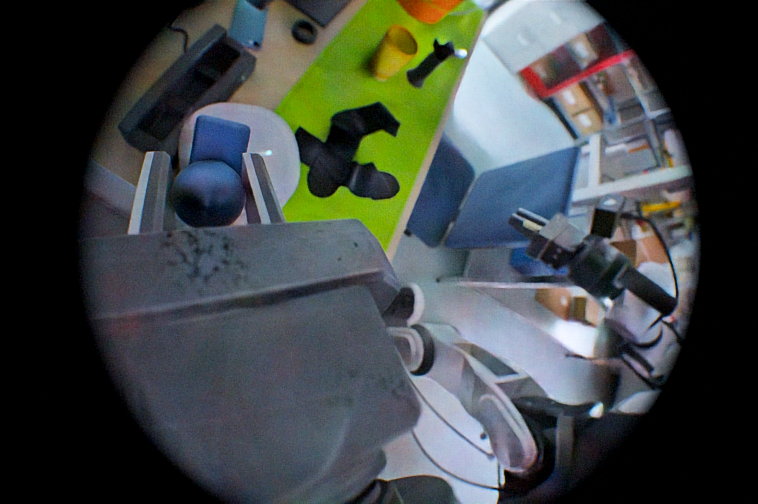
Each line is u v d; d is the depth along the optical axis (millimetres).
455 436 1557
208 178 97
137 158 372
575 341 2015
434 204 1048
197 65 388
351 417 54
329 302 71
